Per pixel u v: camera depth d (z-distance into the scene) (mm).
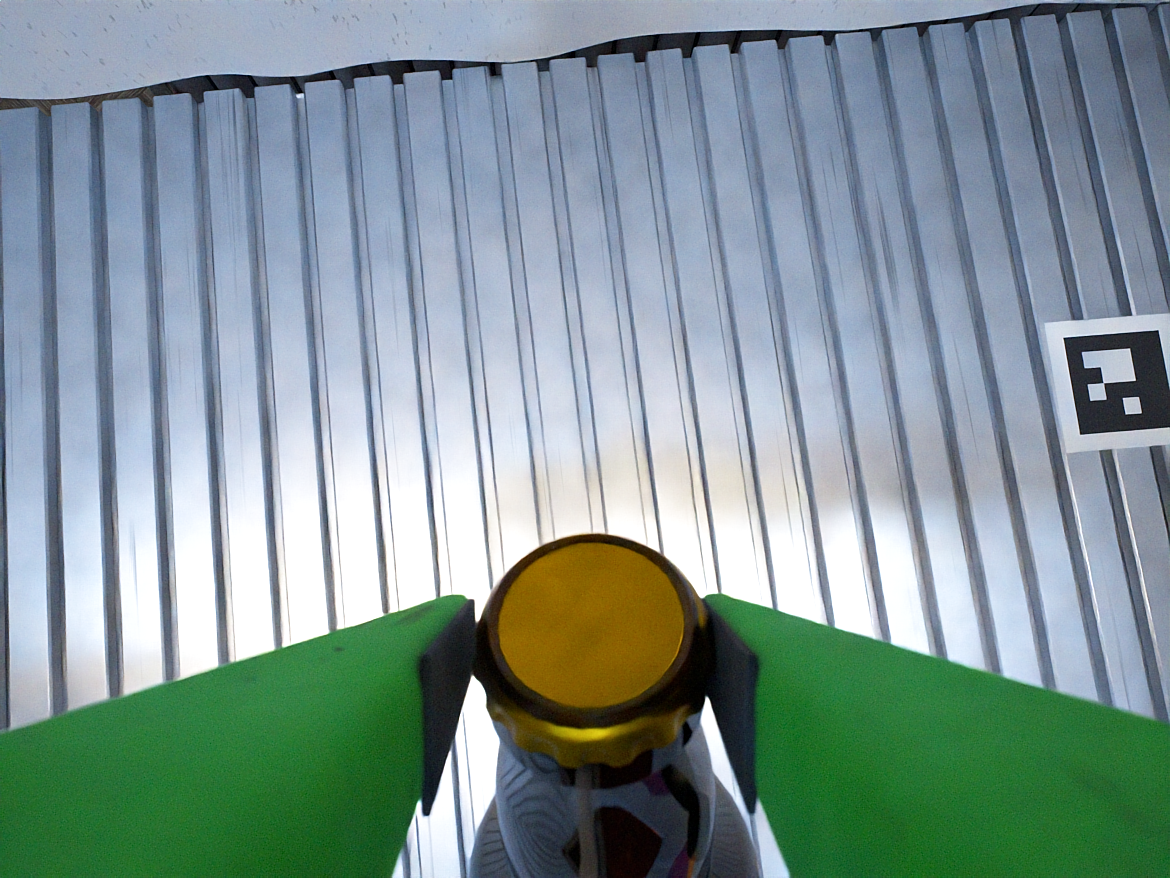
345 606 495
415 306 536
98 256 529
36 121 535
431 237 531
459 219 546
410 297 526
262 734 55
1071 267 545
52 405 516
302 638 492
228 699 63
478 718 488
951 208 546
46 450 505
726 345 539
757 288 533
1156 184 552
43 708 482
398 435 512
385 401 514
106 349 526
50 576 495
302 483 505
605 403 519
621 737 92
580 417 529
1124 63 566
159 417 517
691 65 567
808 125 551
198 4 475
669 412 519
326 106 542
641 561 106
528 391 530
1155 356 534
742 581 505
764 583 517
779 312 540
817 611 505
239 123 539
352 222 532
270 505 510
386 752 67
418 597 498
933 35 563
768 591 516
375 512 505
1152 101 561
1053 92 560
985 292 537
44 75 512
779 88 554
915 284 536
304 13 489
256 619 493
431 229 532
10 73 508
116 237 525
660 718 94
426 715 82
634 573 105
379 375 517
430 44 533
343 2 486
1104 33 567
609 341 525
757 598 504
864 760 55
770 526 510
